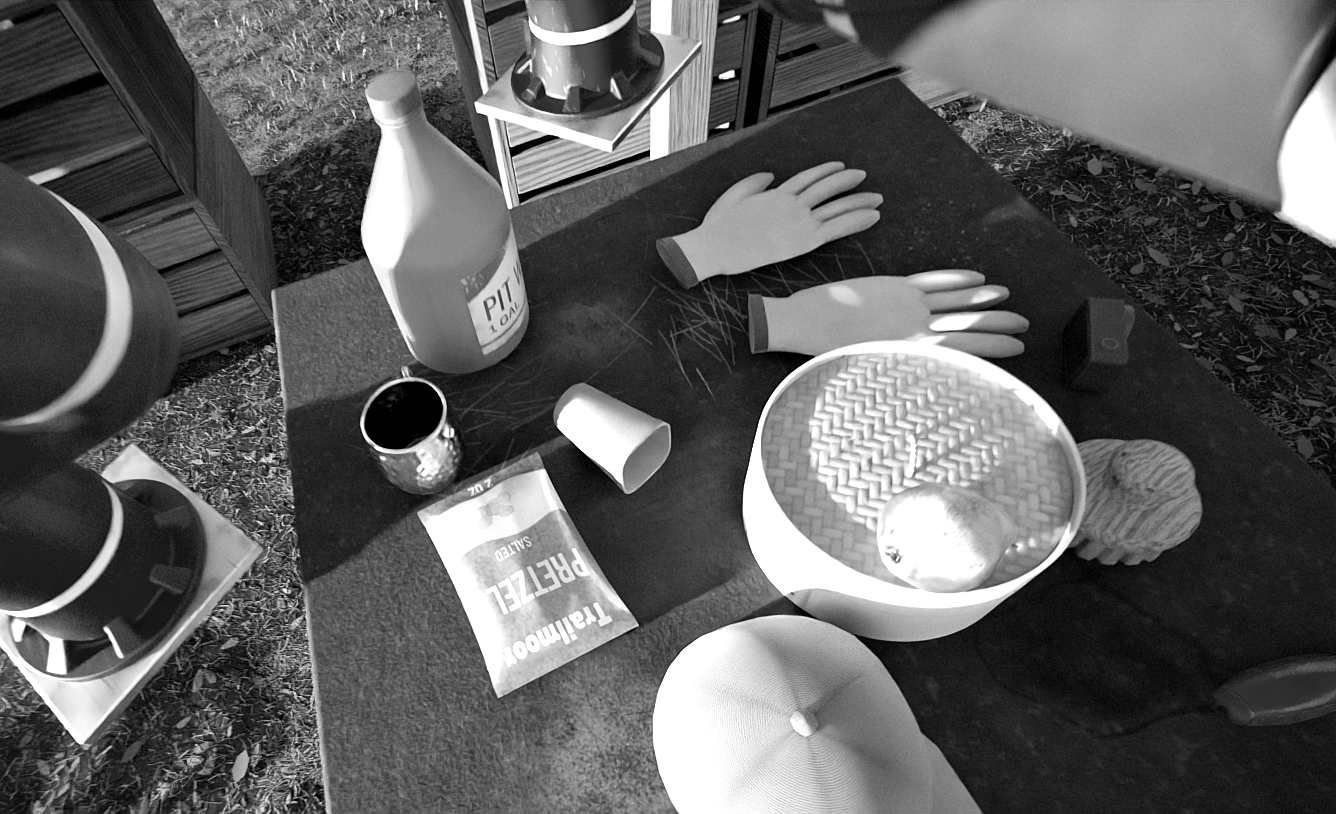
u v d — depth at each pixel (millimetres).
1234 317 1145
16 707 1249
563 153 1396
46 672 664
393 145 589
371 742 594
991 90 254
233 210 1493
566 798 542
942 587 438
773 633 495
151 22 1343
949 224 738
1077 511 471
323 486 736
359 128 1926
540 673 580
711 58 1206
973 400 530
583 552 610
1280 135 170
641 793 533
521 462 685
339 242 1703
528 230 865
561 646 584
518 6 1367
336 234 1720
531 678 579
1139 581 535
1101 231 1278
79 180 1214
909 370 555
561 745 561
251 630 1229
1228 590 520
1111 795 474
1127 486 506
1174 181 1299
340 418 777
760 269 760
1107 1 196
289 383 819
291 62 2181
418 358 779
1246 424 576
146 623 668
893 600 484
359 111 1968
